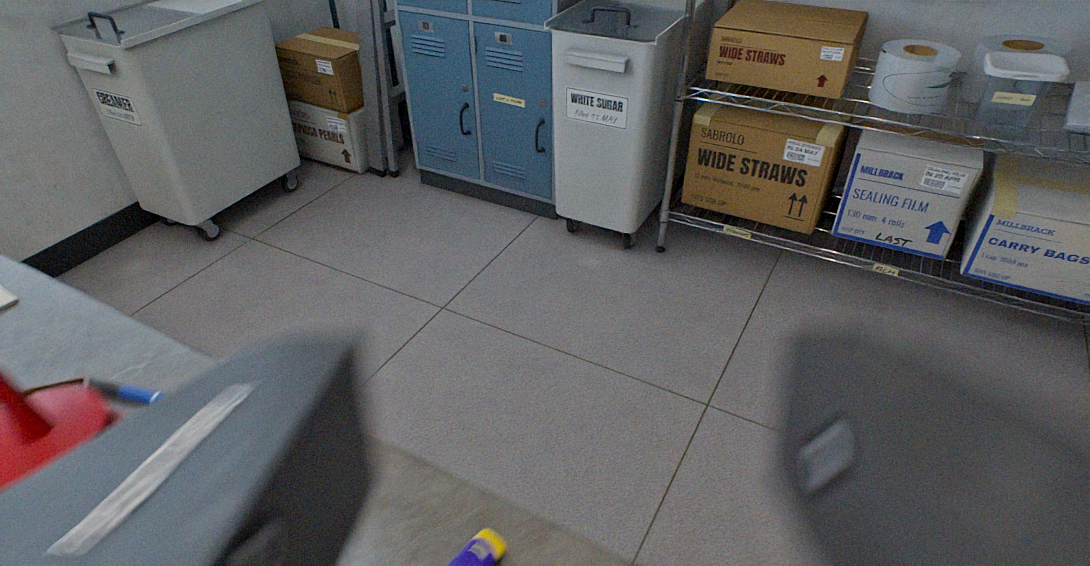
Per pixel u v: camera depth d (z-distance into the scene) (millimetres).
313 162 2798
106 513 61
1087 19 1736
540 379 1762
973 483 60
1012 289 2003
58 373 520
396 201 2525
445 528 404
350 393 91
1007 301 1963
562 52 1875
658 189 2202
